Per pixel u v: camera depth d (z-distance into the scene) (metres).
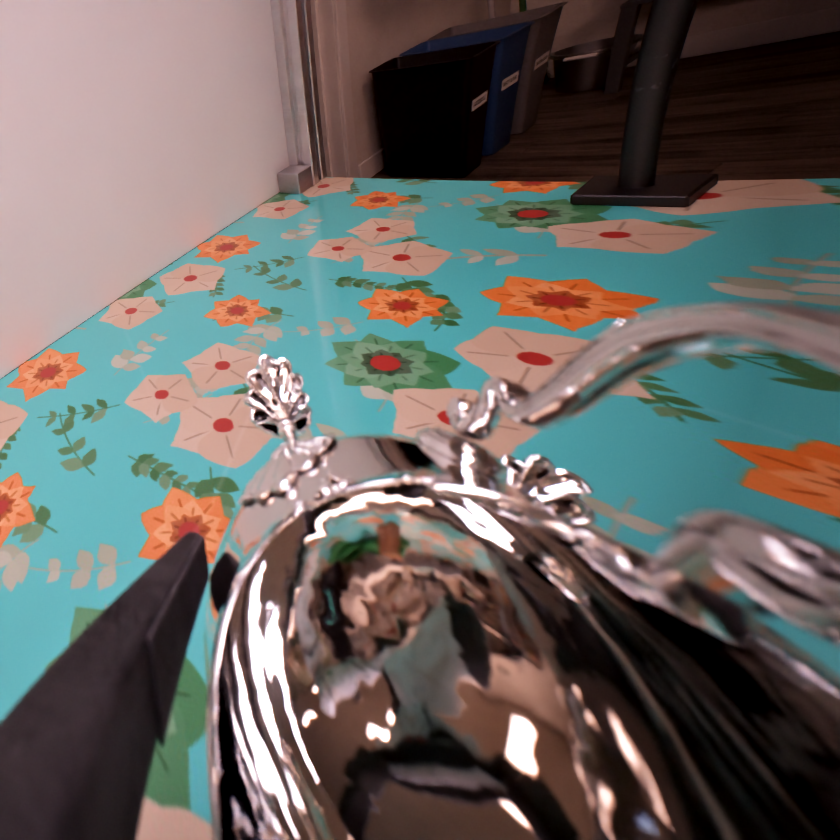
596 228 0.642
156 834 0.292
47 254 0.672
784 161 2.181
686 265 0.567
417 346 0.527
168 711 0.124
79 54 0.669
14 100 0.621
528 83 2.782
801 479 0.397
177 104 0.782
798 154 2.207
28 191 0.645
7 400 0.608
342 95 2.603
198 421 0.505
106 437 0.516
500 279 0.592
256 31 0.870
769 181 0.671
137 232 0.762
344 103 2.617
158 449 0.486
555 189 0.737
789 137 2.317
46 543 0.430
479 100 2.503
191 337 0.626
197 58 0.796
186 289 0.729
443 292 0.592
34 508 0.464
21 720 0.102
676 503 0.382
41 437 0.539
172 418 0.516
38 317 0.674
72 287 0.702
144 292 0.751
